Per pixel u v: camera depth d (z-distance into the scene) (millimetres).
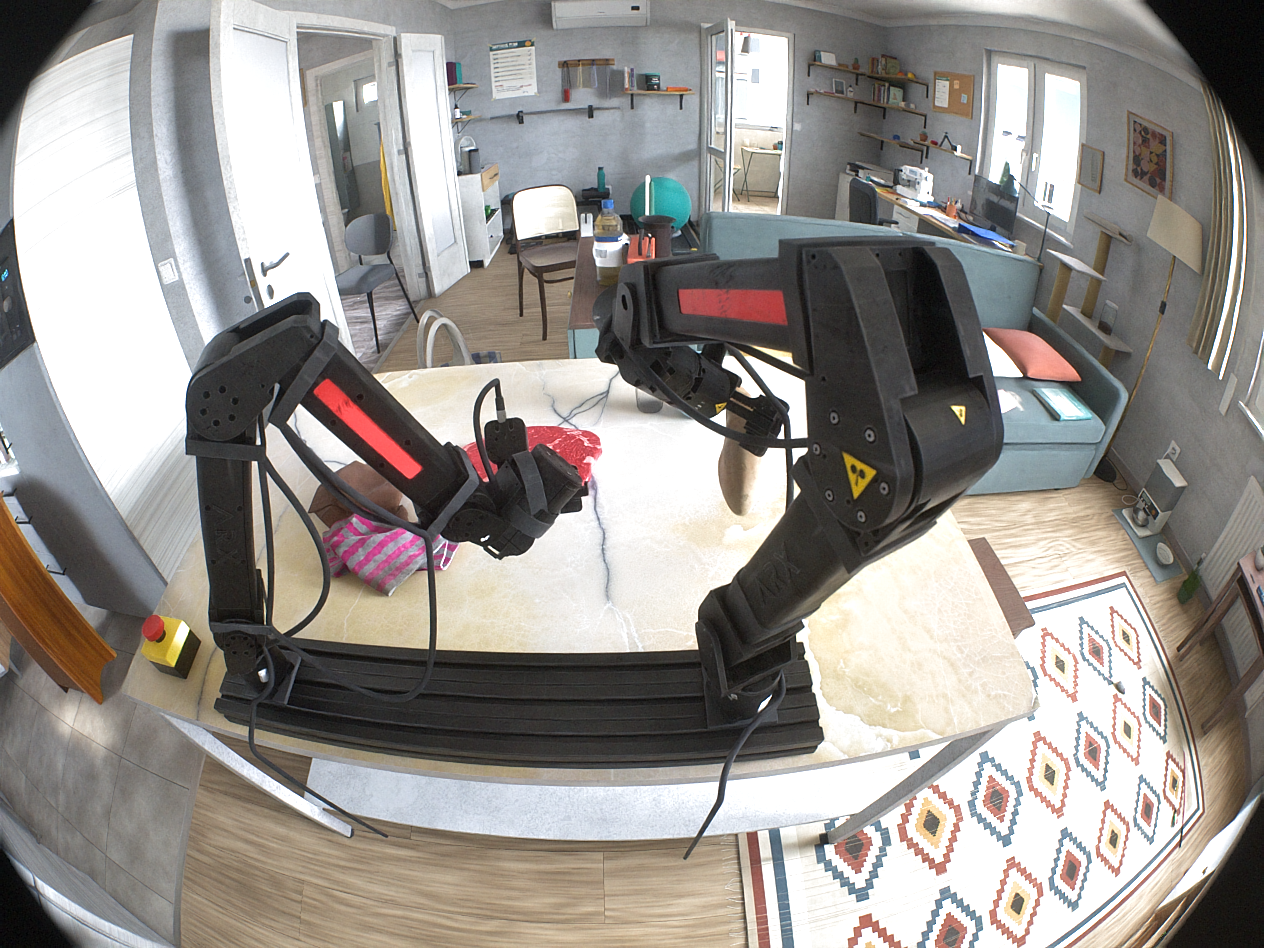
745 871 1003
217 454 322
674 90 3845
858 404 192
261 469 347
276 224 1420
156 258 1107
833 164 4432
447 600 650
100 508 1013
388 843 1048
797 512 282
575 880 1009
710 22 3487
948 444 188
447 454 480
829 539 254
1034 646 1362
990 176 2820
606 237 1490
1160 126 897
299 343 308
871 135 3910
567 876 1017
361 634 607
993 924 724
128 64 568
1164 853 547
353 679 516
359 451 398
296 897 876
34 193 437
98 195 747
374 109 5271
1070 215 2106
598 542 720
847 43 3496
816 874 971
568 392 1005
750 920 902
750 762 484
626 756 460
